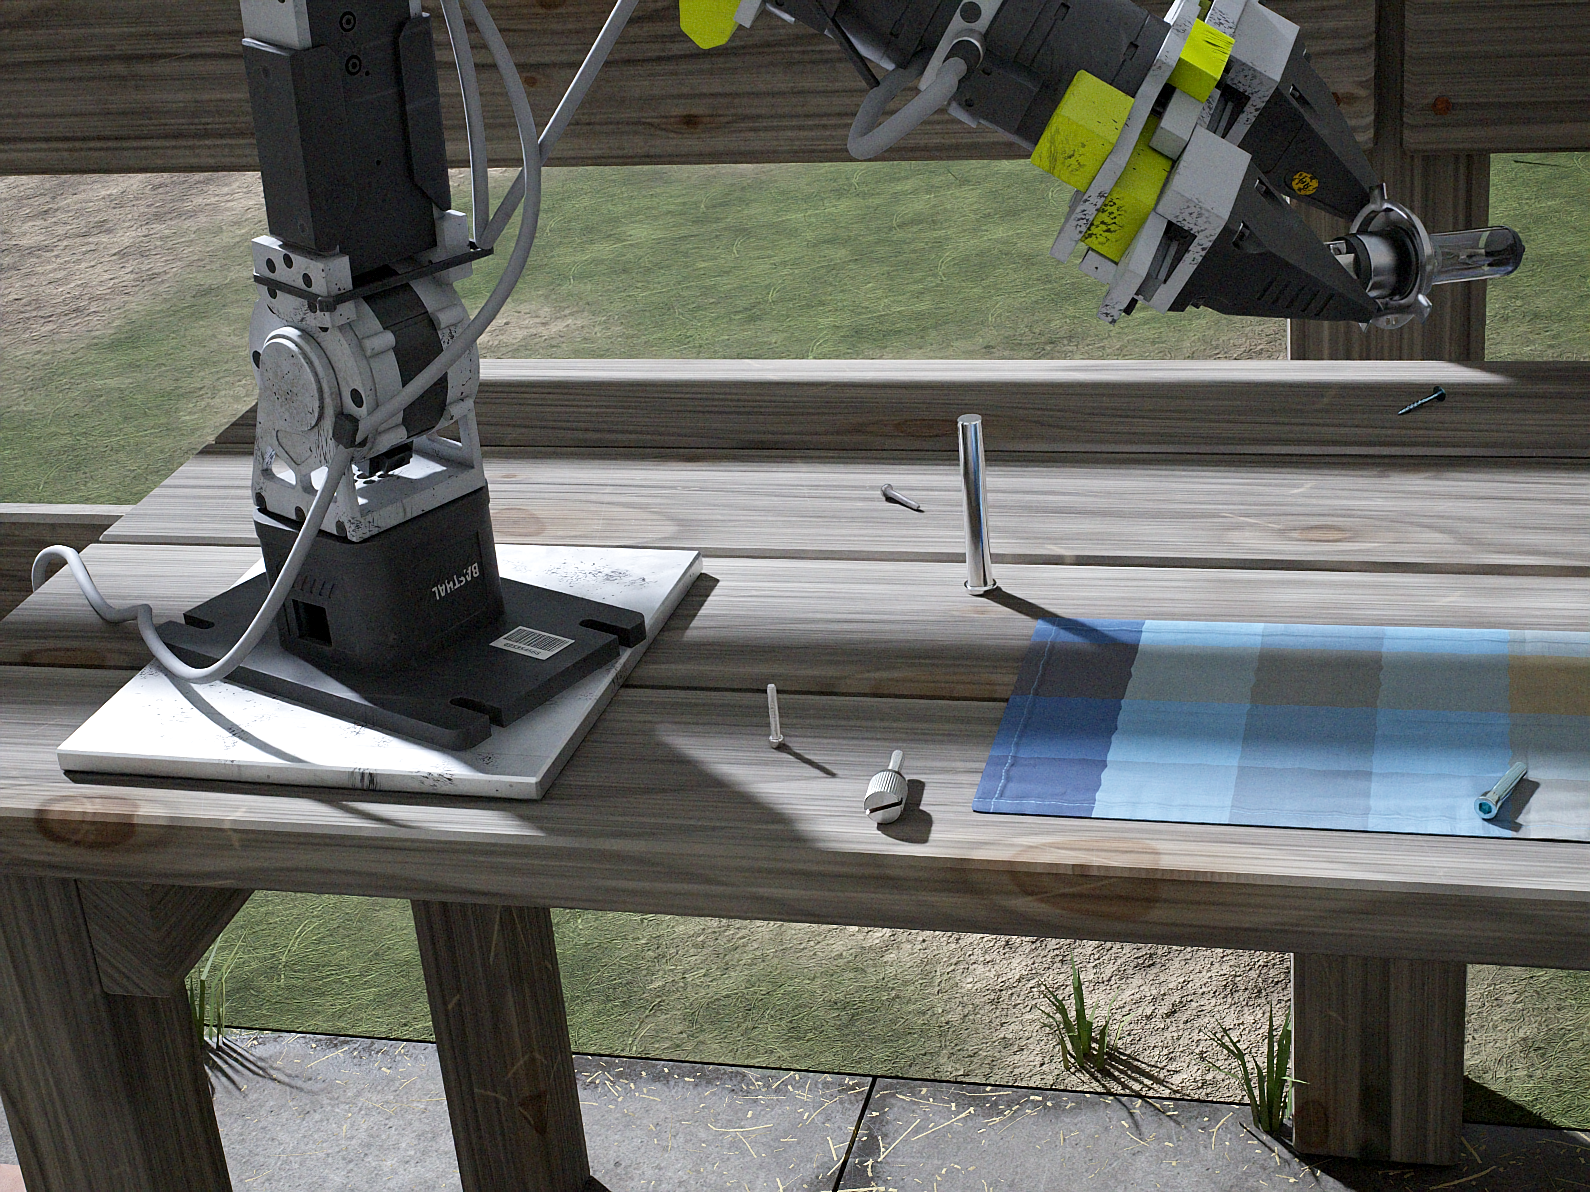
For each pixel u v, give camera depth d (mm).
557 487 1373
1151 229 760
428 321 1087
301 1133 1899
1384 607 1153
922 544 1262
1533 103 1390
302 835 1060
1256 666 1109
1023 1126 1829
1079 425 1387
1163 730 1064
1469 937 946
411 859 1052
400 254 1075
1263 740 1049
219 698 1148
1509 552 1193
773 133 1505
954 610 1190
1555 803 983
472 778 1061
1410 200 1457
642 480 1371
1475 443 1315
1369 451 1322
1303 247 792
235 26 1560
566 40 1511
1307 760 1030
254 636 1093
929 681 1126
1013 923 993
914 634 1171
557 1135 1752
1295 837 980
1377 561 1197
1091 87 773
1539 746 1023
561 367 1548
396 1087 1942
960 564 1236
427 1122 1898
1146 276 755
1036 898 985
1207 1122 1815
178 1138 1229
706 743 1092
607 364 1546
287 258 1055
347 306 1054
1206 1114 1823
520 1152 1739
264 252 1066
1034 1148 1805
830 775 1057
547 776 1063
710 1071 1924
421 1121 1899
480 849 1041
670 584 1217
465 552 1149
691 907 1027
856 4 800
